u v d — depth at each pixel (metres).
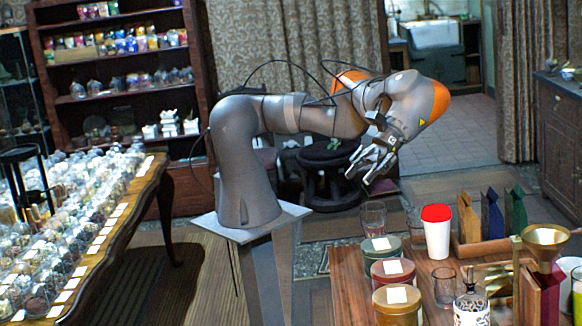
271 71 5.042
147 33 4.854
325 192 5.105
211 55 5.079
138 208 3.216
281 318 2.509
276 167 5.191
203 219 2.420
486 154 5.600
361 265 1.963
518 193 1.902
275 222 2.301
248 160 2.244
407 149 6.037
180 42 4.798
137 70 5.099
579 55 4.836
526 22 4.905
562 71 3.940
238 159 2.229
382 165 1.674
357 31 4.981
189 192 5.078
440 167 5.443
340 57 5.060
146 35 4.767
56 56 4.864
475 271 1.816
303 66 5.060
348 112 2.106
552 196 4.297
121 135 5.014
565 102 3.866
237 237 2.219
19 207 3.074
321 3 4.921
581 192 3.786
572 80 3.935
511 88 5.018
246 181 2.269
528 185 4.788
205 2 4.955
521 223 1.897
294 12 4.924
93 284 2.476
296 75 5.082
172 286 4.013
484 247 1.902
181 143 5.276
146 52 4.751
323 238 4.398
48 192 3.165
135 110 5.196
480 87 7.732
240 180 2.266
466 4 7.970
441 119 6.867
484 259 1.890
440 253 1.918
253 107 2.259
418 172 5.400
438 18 7.952
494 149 5.701
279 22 4.905
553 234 1.425
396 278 1.692
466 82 7.716
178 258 4.252
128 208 3.185
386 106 1.892
